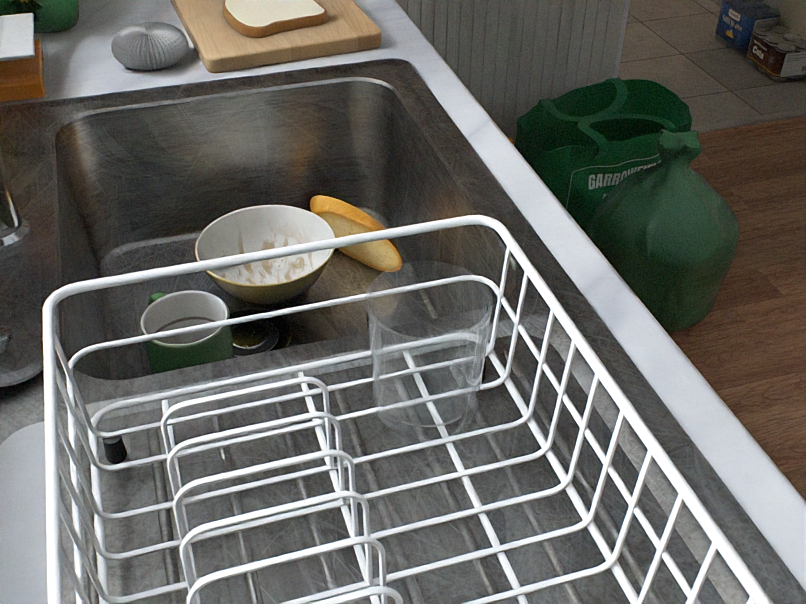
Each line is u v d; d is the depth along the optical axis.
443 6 2.192
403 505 0.600
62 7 1.142
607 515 0.591
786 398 1.960
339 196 1.158
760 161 2.724
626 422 0.650
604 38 2.379
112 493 0.607
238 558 0.568
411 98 1.035
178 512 0.492
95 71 1.089
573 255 0.808
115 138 1.032
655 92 2.383
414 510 0.597
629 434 0.642
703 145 2.797
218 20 1.159
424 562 0.566
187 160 1.071
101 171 1.045
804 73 3.129
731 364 2.041
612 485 0.614
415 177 1.021
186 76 1.081
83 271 0.927
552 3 2.270
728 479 0.613
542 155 2.158
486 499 0.604
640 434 0.480
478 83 2.348
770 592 0.544
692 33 3.448
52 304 0.559
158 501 0.599
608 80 2.383
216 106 1.046
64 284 0.786
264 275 1.051
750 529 0.577
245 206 1.126
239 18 1.131
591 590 0.552
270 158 1.101
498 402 0.673
